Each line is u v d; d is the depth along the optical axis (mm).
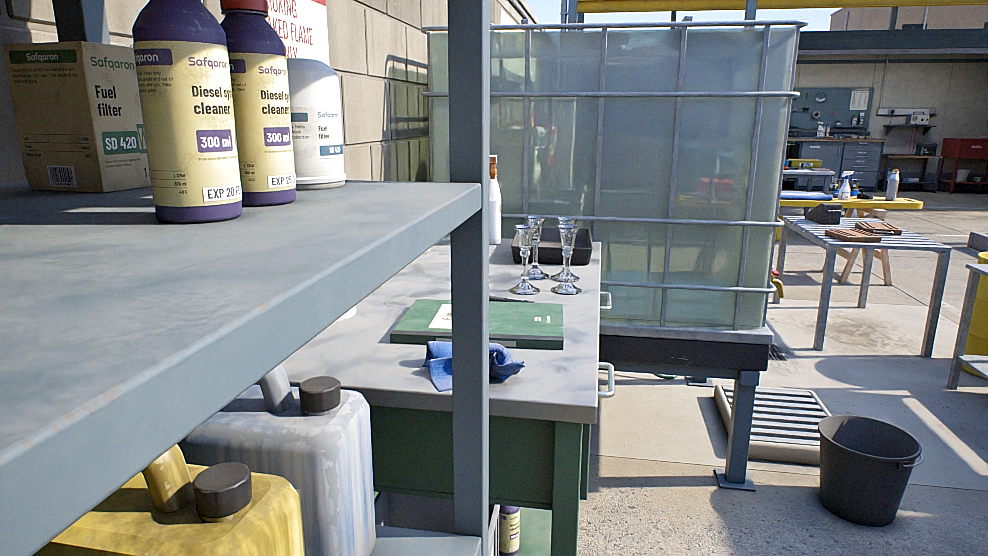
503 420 963
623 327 2152
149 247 362
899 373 3235
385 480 1025
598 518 2065
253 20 494
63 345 210
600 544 1941
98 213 481
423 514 1546
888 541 1961
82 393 174
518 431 963
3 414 162
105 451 174
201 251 352
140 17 409
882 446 2164
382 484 1028
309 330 295
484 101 687
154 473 507
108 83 594
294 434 646
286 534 542
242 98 493
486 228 735
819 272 5294
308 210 501
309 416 677
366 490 739
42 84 584
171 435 201
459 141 697
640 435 2599
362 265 357
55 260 329
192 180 429
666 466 2372
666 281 2101
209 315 242
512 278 1546
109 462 175
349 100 1770
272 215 476
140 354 203
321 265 321
